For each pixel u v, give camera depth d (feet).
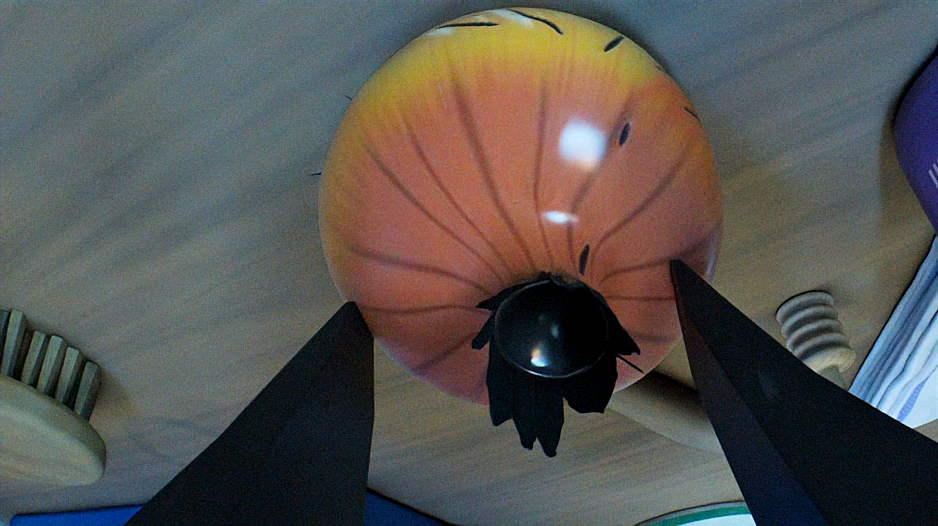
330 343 0.336
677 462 1.129
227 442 0.251
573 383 0.337
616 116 0.399
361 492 0.325
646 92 0.422
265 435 0.260
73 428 0.532
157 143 0.481
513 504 1.115
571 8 0.523
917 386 0.969
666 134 0.419
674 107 0.436
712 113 0.627
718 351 0.324
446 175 0.363
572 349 0.344
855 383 1.066
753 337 0.332
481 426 0.894
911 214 0.811
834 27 0.602
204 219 0.545
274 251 0.593
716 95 0.615
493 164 0.367
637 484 1.161
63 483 0.566
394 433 0.861
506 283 0.346
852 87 0.653
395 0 0.476
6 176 0.439
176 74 0.451
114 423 0.717
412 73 0.388
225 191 0.533
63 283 0.536
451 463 0.955
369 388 0.368
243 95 0.483
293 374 0.307
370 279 0.369
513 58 0.393
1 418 0.455
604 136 0.391
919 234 0.844
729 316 0.351
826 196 0.745
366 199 0.367
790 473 0.248
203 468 0.232
